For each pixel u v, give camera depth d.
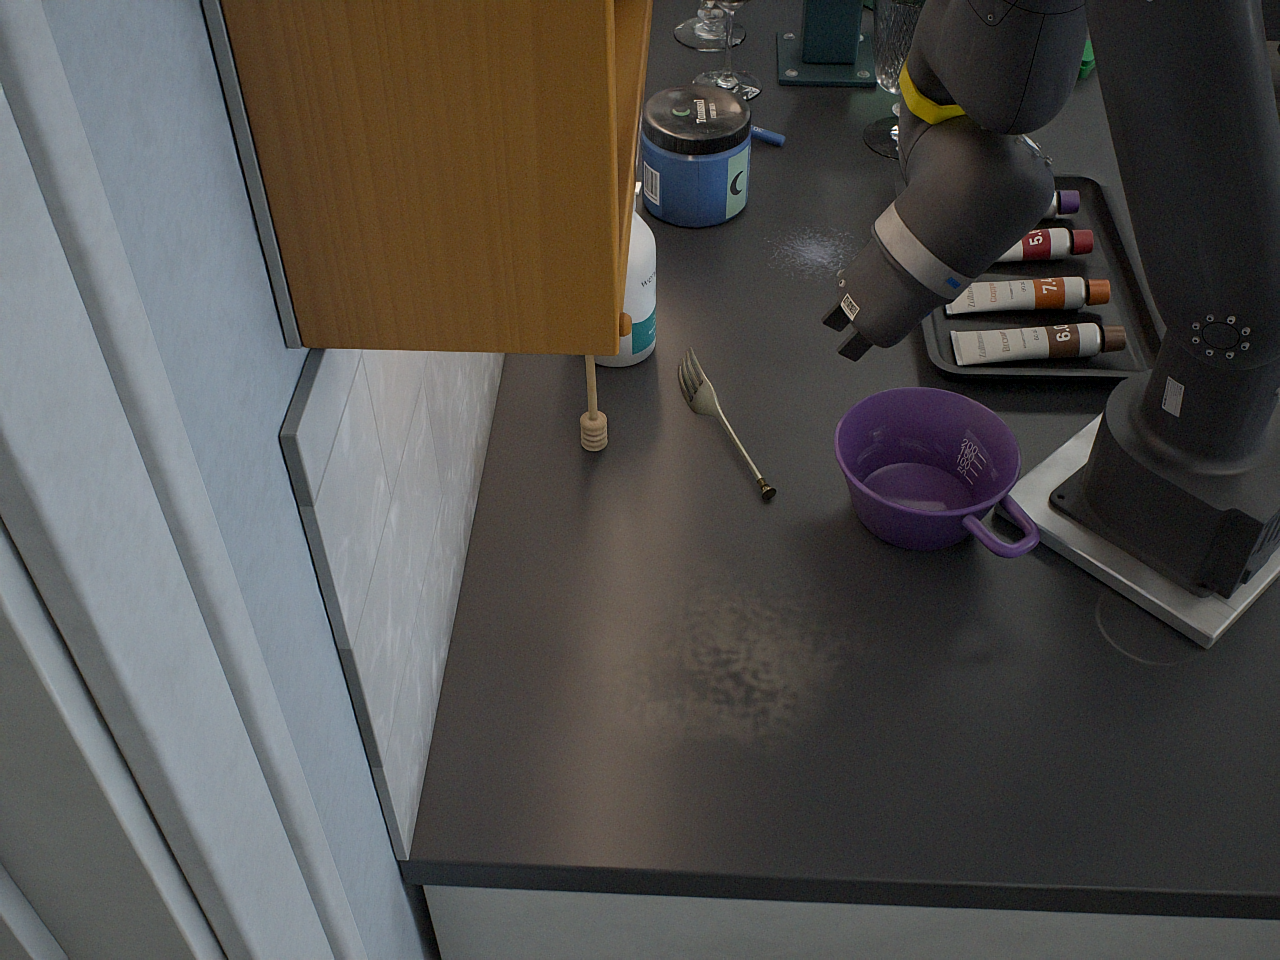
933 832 0.777
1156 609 0.885
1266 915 0.761
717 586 0.914
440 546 0.837
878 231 0.887
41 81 0.291
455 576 0.893
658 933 0.816
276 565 0.532
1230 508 0.838
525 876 0.772
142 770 0.391
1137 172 0.666
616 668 0.865
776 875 0.759
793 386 1.062
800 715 0.837
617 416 1.039
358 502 0.628
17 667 0.338
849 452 0.951
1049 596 0.905
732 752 0.818
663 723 0.834
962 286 0.884
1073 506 0.937
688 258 1.188
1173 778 0.801
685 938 0.819
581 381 1.069
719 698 0.847
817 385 1.063
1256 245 0.656
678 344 1.102
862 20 1.517
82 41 0.351
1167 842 0.771
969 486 0.968
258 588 0.510
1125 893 0.751
